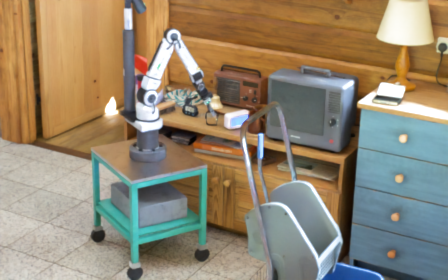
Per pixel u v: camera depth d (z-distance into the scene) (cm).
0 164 507.4
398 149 364.8
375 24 400.8
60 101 548.4
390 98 370.1
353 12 404.4
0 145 535.4
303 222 318.3
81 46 555.3
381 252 384.0
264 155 421.0
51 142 541.9
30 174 494.7
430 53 391.9
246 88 434.2
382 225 379.6
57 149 531.2
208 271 395.8
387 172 370.6
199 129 412.6
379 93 372.2
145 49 605.1
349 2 399.5
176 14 453.4
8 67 522.6
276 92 388.1
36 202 460.2
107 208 405.3
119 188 402.6
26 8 514.1
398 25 367.7
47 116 540.0
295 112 386.3
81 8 547.8
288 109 387.7
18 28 511.5
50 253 408.5
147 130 383.8
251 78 431.7
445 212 362.9
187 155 396.6
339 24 409.7
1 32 516.7
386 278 393.2
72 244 417.3
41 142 541.5
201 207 393.1
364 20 402.9
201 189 390.1
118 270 394.9
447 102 368.6
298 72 391.7
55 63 537.0
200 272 394.8
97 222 415.2
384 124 364.5
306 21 418.0
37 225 435.2
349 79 394.4
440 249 369.2
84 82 565.4
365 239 386.0
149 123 383.3
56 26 530.9
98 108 583.7
